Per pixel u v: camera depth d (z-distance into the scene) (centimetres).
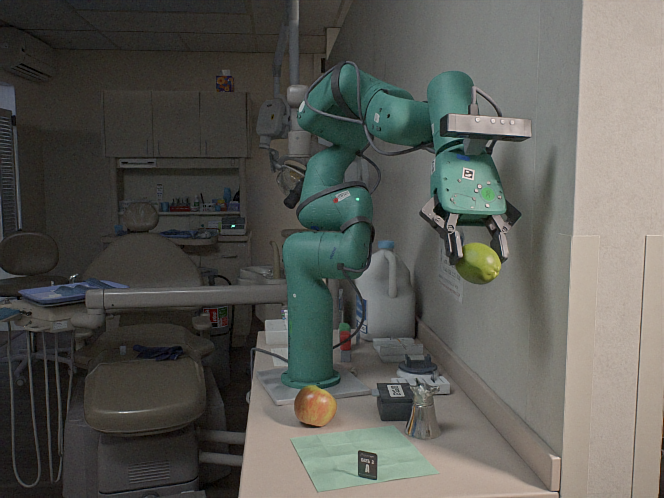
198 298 224.8
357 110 123.5
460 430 107.4
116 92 450.3
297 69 327.6
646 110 81.6
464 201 87.4
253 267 359.1
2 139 505.7
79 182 567.0
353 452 98.3
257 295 228.1
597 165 81.8
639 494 87.5
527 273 97.4
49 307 222.5
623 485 87.3
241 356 447.9
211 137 460.0
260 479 90.0
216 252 451.8
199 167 468.1
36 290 236.5
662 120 82.0
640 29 80.3
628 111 81.4
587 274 83.2
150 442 235.7
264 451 99.2
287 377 129.3
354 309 318.7
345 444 101.5
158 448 236.3
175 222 476.2
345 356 146.5
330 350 128.1
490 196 88.5
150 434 221.3
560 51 85.3
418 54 170.1
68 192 567.0
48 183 564.6
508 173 104.9
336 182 131.8
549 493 86.5
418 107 99.6
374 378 135.0
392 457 96.9
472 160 90.2
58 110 558.4
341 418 112.7
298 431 107.0
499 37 108.5
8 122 498.5
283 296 229.7
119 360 251.8
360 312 167.0
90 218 571.4
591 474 86.6
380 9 230.6
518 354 101.4
